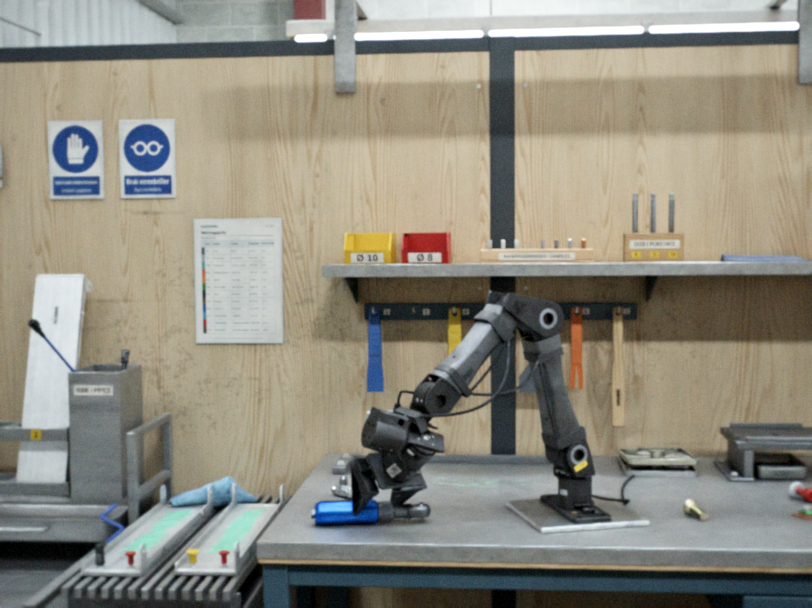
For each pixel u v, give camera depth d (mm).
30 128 2724
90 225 2728
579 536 1953
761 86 2563
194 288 2715
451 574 1935
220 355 2721
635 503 2181
